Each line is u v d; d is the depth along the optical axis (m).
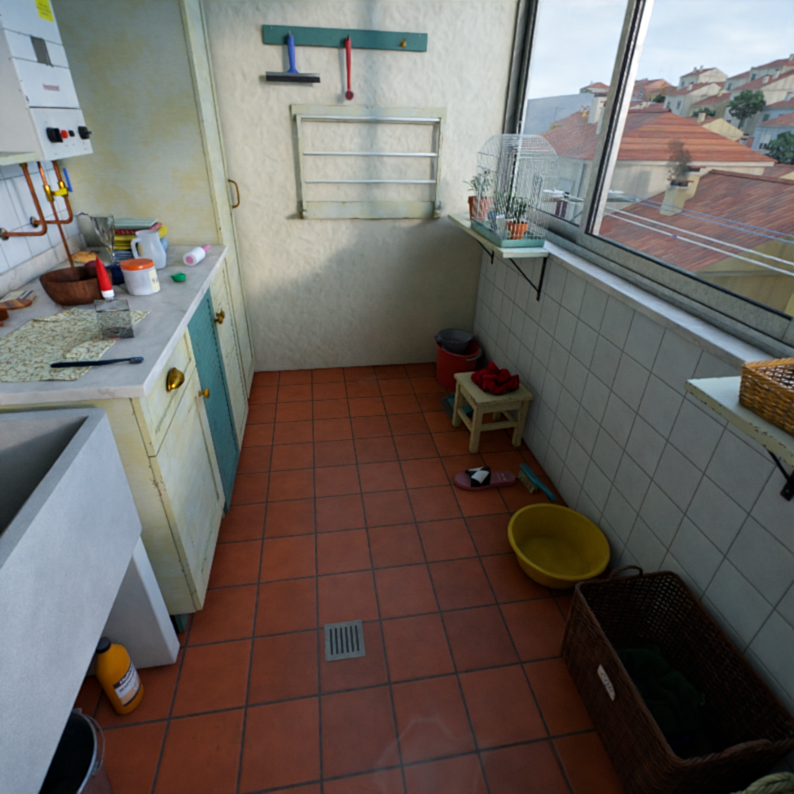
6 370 1.059
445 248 2.753
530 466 2.207
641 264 1.506
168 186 1.972
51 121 1.405
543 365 2.121
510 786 1.144
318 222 2.565
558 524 1.816
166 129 1.871
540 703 1.309
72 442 0.886
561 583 1.576
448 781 1.150
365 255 2.697
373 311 2.879
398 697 1.314
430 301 2.907
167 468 1.199
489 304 2.739
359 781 1.146
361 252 2.685
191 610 1.419
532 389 2.248
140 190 1.963
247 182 2.410
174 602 1.390
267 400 2.662
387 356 3.053
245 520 1.873
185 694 1.308
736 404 0.887
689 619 1.339
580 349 1.811
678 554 1.365
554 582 1.582
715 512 1.224
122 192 1.956
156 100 1.818
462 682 1.353
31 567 0.706
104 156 1.883
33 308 1.392
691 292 1.312
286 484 2.061
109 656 1.171
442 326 3.007
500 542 1.805
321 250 2.643
